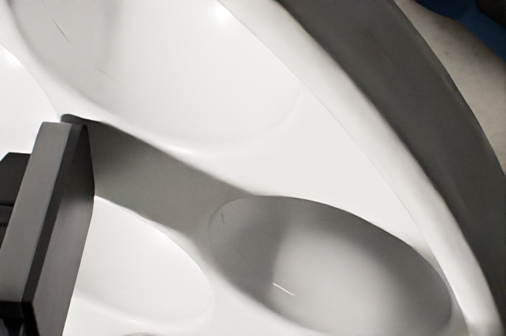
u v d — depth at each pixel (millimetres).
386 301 194
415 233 154
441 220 128
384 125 119
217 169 161
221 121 161
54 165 155
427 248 156
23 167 160
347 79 115
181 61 167
